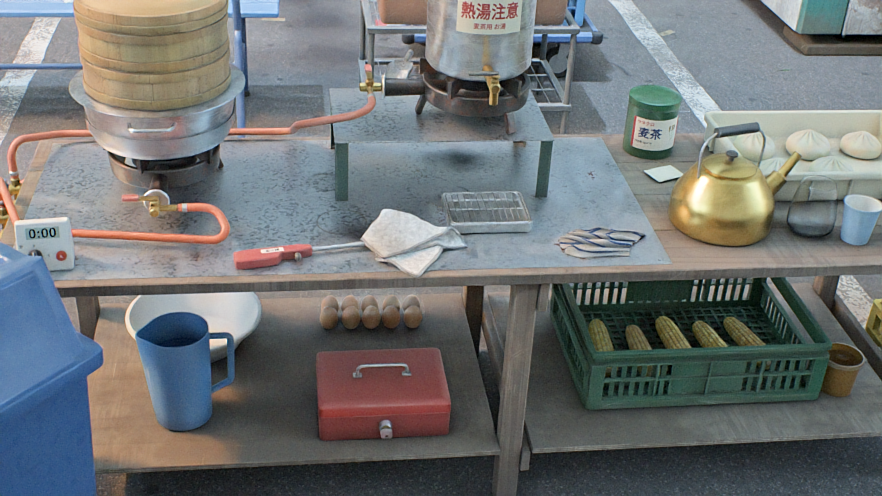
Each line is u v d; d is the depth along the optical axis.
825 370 2.379
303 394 2.362
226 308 2.569
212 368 2.423
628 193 2.309
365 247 2.074
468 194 2.230
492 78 2.052
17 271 1.446
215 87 2.090
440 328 2.592
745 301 2.702
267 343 2.510
